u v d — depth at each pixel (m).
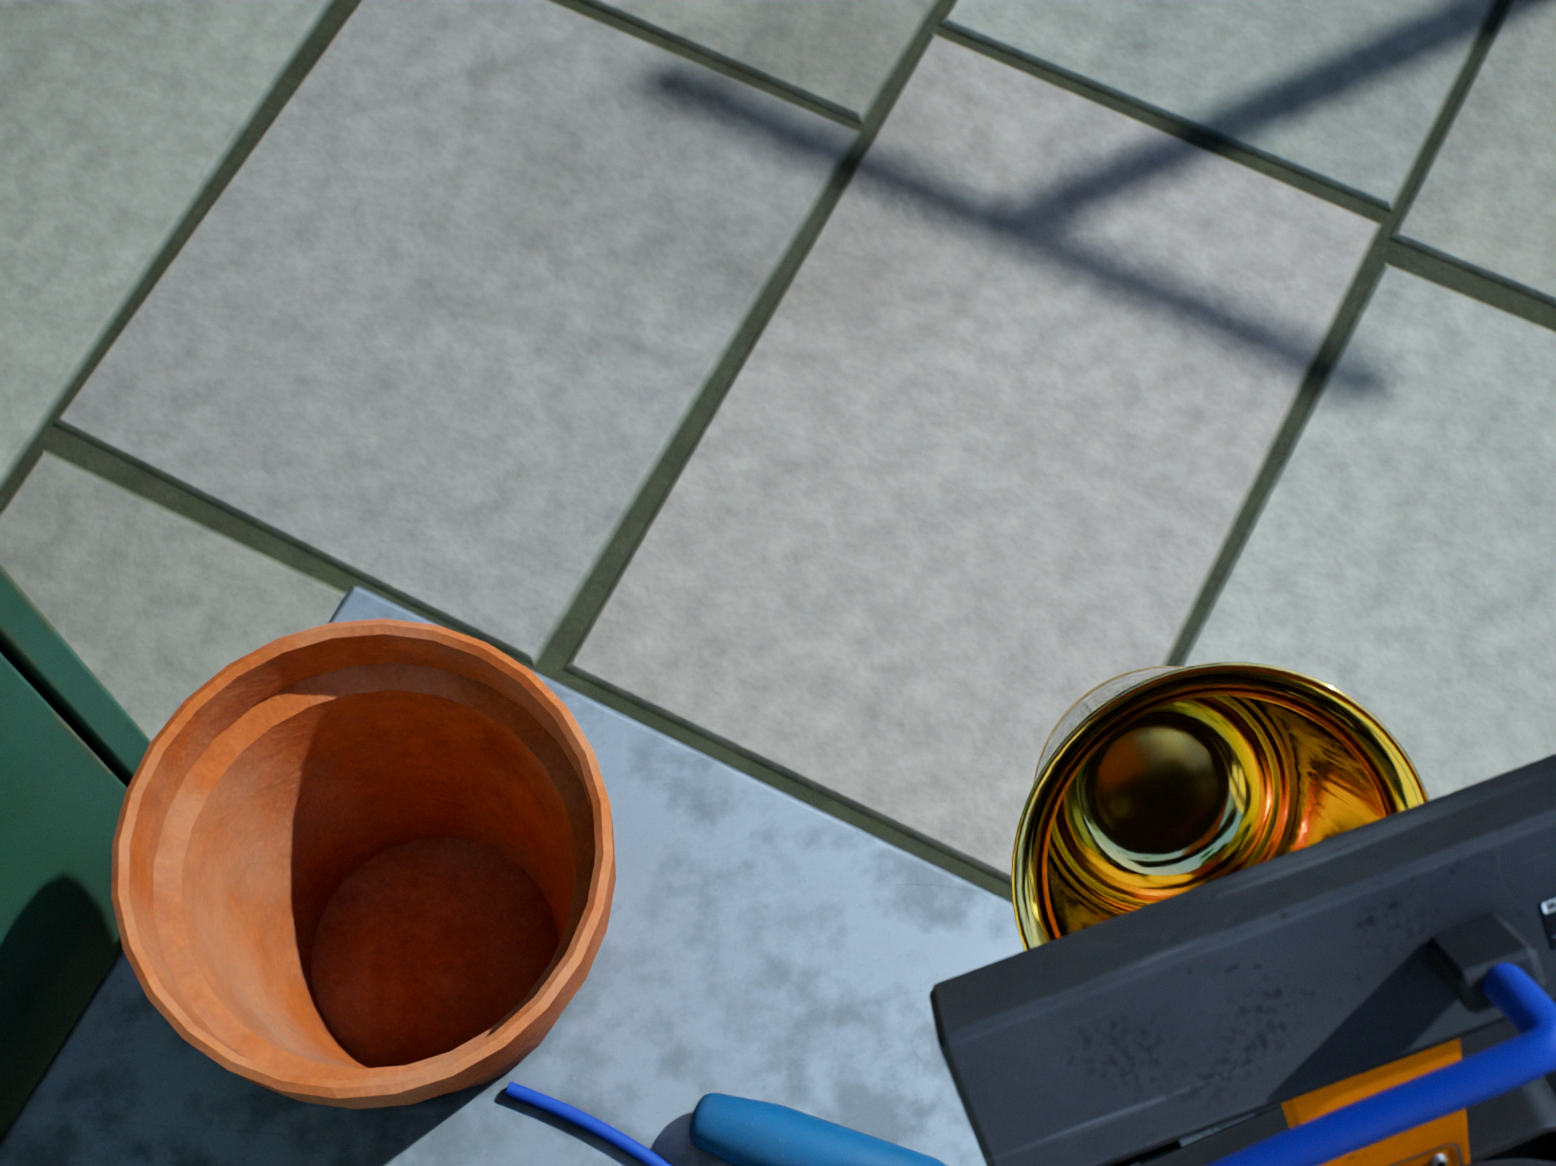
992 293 1.923
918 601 1.830
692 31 2.012
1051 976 0.347
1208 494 1.861
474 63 2.001
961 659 1.813
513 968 0.899
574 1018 0.900
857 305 1.919
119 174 1.964
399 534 1.850
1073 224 1.945
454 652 0.794
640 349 1.906
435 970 0.899
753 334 1.916
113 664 1.813
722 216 1.949
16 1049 0.900
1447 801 0.354
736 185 1.959
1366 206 1.957
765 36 2.010
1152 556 1.842
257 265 1.934
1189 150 1.970
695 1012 0.901
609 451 1.875
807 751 1.787
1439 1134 0.366
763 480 1.865
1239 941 0.337
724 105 1.986
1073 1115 0.343
